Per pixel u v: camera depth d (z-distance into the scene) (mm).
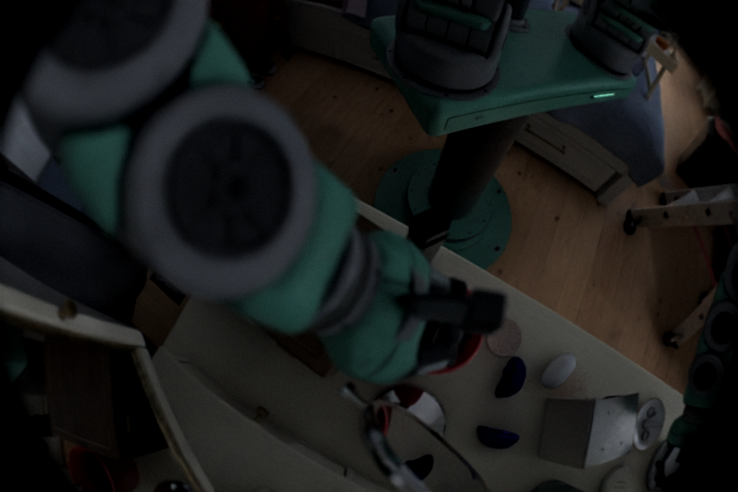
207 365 440
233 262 103
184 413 339
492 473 391
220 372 437
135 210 80
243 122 98
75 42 54
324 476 322
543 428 407
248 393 429
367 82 1583
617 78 521
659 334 1175
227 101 96
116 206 80
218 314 465
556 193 1399
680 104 1752
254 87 1551
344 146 1452
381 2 1126
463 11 350
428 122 498
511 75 490
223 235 99
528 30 544
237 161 98
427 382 439
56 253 348
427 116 491
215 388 399
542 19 568
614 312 1218
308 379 439
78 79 59
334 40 1481
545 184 1412
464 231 1178
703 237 1350
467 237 1173
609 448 307
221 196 95
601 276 1272
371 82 1583
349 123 1494
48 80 52
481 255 1250
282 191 111
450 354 241
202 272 96
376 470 397
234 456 325
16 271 399
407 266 198
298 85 1577
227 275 102
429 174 1250
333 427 418
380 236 207
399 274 188
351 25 1338
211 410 343
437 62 419
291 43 1638
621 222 1361
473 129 761
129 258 533
